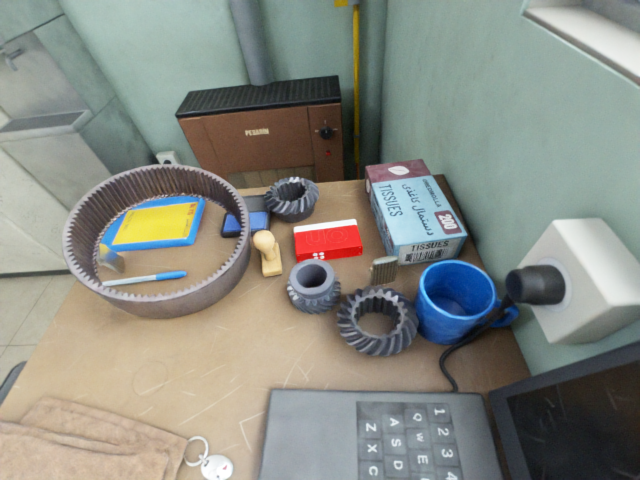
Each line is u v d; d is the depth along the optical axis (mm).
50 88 1042
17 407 388
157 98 1265
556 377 244
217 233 559
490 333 390
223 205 542
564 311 242
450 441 302
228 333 428
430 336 376
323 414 331
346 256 493
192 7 1013
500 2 362
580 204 266
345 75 1195
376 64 1162
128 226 586
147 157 1436
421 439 306
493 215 421
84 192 1270
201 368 399
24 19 872
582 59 251
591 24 277
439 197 478
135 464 309
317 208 575
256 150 1166
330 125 1082
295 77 1201
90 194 433
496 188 407
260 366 393
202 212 597
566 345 295
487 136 421
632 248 220
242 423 352
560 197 290
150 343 429
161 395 381
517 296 253
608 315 211
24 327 1355
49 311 1399
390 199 486
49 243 1316
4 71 993
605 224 240
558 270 244
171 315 429
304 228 509
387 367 377
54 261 1369
